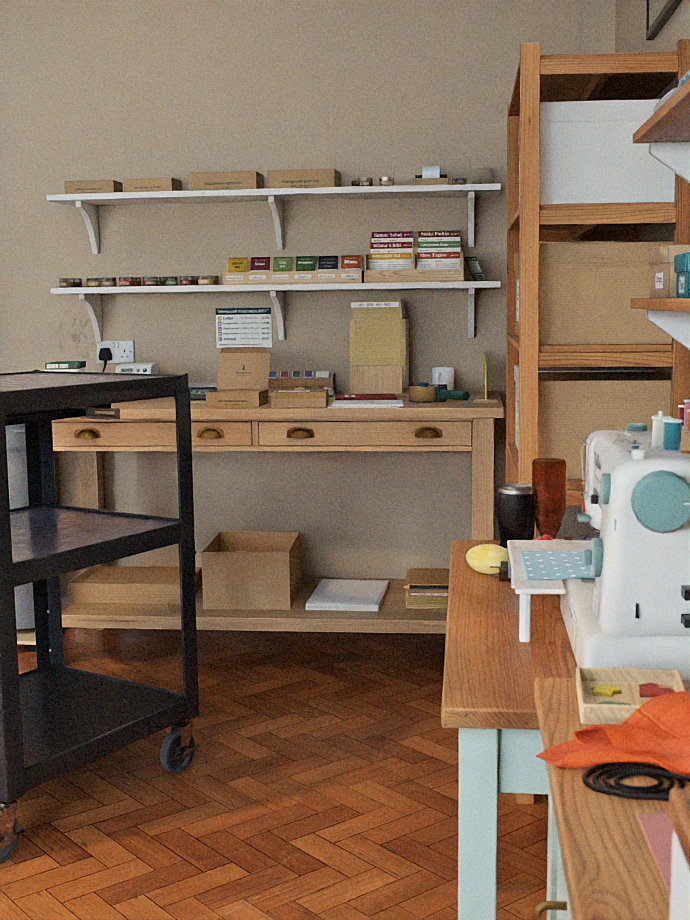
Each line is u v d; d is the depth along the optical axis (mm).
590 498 1615
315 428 3821
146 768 3176
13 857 2665
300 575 4363
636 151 2779
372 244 4224
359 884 2527
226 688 3831
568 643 1698
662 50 3160
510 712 1429
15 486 4169
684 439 2326
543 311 2859
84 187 4211
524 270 2747
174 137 4355
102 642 4365
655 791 1054
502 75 4208
